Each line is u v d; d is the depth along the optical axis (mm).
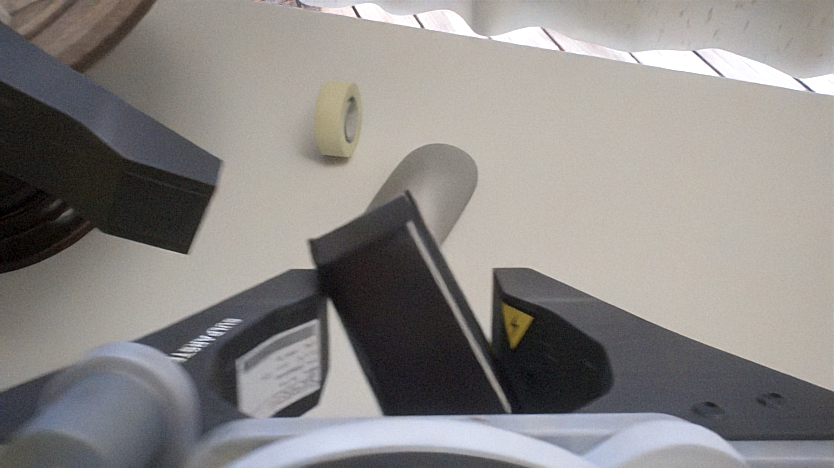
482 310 397
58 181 147
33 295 433
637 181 452
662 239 419
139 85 571
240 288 422
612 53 1818
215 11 637
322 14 618
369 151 494
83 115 136
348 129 489
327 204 463
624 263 410
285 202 467
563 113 503
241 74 569
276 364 125
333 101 452
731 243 413
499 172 469
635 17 517
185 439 73
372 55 570
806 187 436
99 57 310
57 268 446
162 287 428
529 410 131
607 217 434
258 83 559
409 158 451
